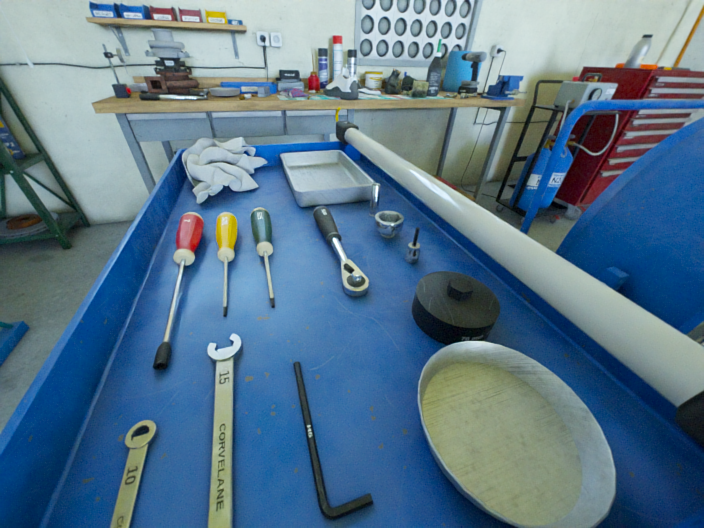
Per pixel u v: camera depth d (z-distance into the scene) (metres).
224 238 0.370
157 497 0.168
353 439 0.198
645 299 0.686
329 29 1.764
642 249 0.688
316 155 0.680
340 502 0.169
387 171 0.468
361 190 0.511
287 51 1.765
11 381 1.040
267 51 1.734
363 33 1.856
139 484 0.173
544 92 2.506
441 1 1.887
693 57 2.627
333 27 1.765
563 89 1.741
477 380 0.224
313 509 0.166
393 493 0.173
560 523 0.151
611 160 1.904
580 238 0.813
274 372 0.238
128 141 1.272
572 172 2.127
